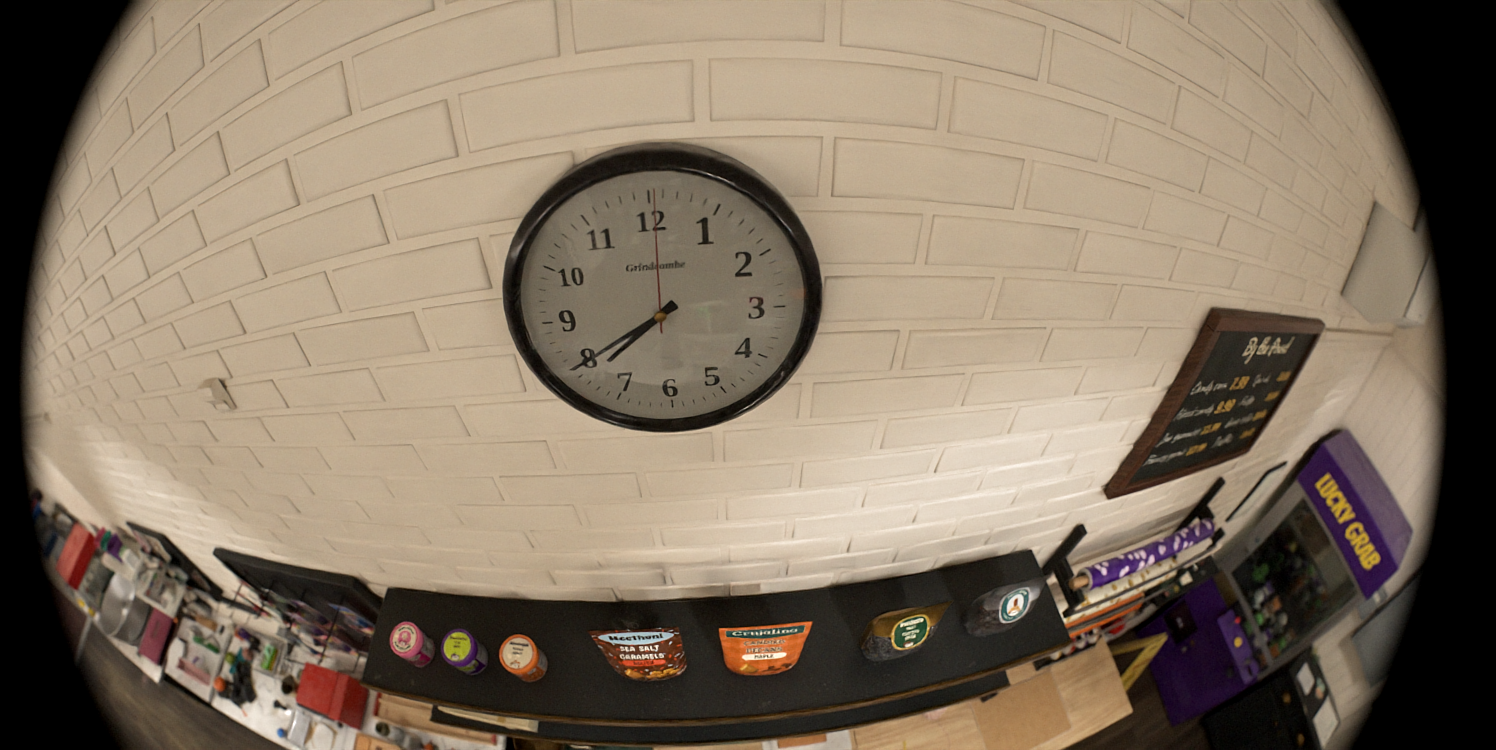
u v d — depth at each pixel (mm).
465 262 404
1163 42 268
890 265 450
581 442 572
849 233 422
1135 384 595
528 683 716
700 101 340
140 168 213
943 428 607
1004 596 704
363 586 830
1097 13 265
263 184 299
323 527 687
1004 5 280
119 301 305
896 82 330
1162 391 617
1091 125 343
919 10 288
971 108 343
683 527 708
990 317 499
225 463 556
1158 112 322
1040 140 359
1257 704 1089
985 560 897
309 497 630
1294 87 240
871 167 380
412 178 345
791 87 333
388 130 307
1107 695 1230
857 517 728
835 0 288
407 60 272
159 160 224
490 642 771
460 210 369
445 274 409
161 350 382
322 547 736
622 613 841
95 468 552
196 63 183
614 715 685
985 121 350
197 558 858
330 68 254
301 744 1002
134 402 431
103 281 267
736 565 801
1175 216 405
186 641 1096
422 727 1223
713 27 298
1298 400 757
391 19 244
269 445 541
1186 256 440
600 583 814
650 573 794
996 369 552
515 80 308
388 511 651
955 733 1264
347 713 1104
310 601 899
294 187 317
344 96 276
